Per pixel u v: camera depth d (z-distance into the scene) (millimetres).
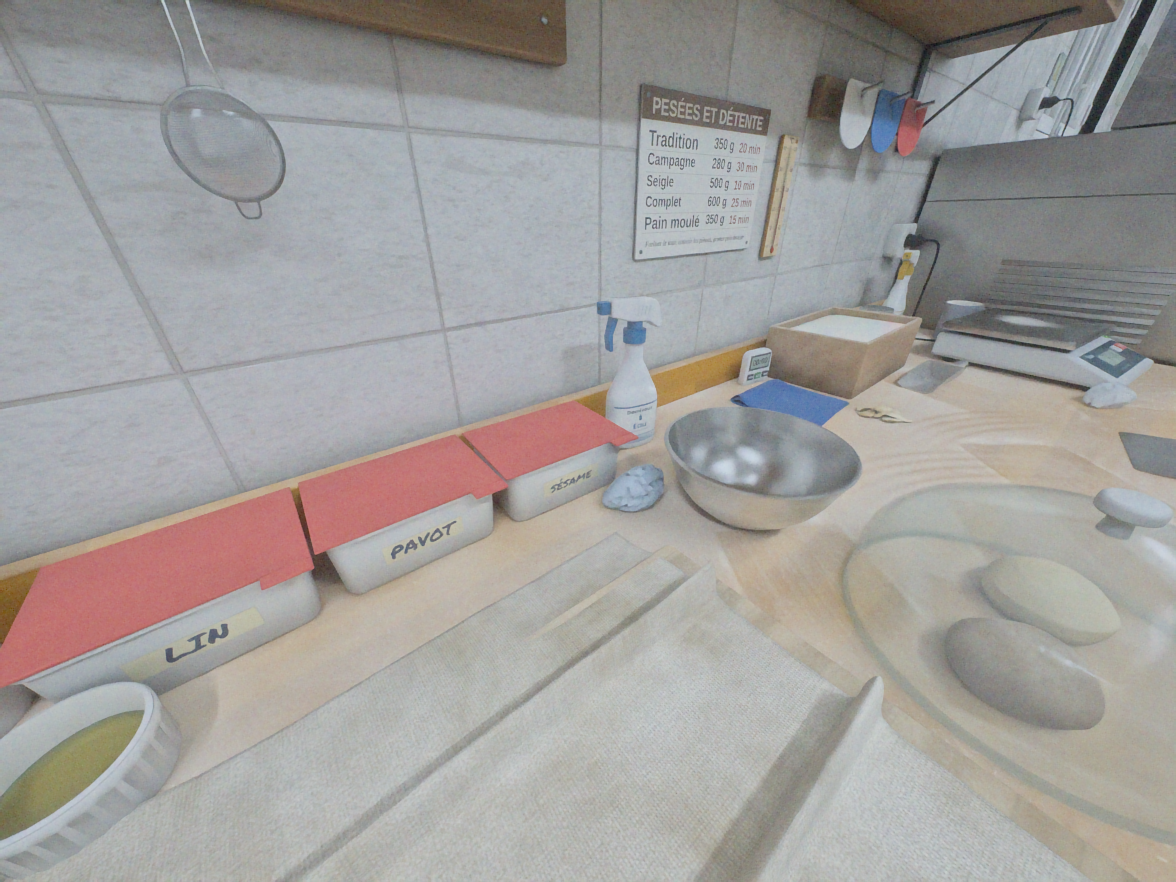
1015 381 845
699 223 683
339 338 439
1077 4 724
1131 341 955
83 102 289
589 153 527
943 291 1195
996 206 1061
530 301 558
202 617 310
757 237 799
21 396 323
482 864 221
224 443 414
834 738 250
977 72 1089
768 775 253
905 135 876
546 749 267
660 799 245
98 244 317
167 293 349
